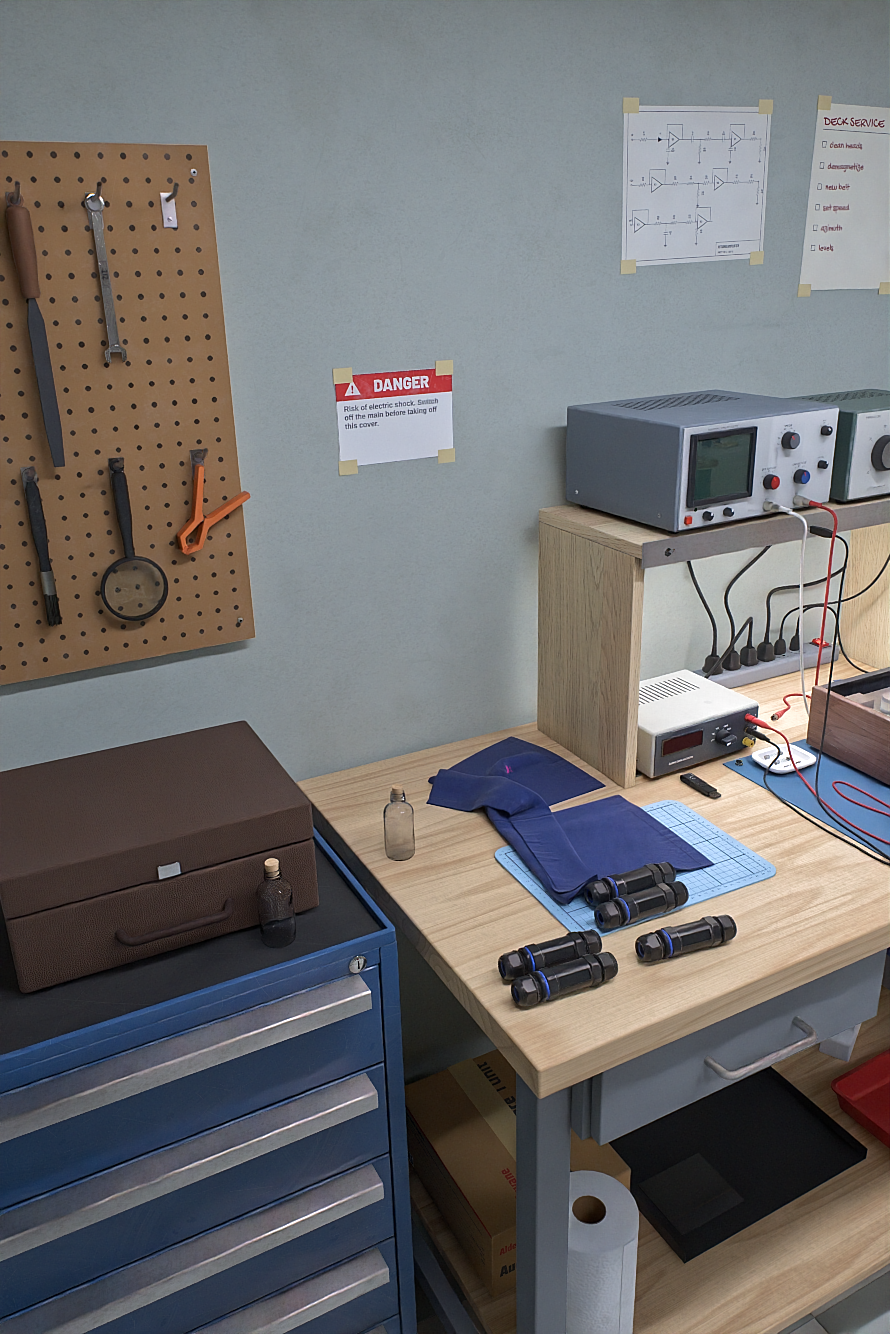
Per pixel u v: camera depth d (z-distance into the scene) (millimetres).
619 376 1633
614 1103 1093
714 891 1273
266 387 1378
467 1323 1527
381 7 1296
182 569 1380
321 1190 1234
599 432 1491
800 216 1700
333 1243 1282
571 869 1312
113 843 1097
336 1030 1177
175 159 1221
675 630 1859
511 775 1568
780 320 1748
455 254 1443
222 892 1154
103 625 1354
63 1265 1103
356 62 1303
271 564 1460
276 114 1278
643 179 1542
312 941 1171
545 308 1535
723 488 1415
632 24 1458
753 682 1875
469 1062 1815
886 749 1487
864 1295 1743
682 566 1819
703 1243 1614
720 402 1540
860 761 1535
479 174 1423
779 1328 1500
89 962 1107
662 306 1629
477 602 1642
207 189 1247
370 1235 1308
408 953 1804
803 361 1801
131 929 1117
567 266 1530
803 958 1155
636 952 1158
